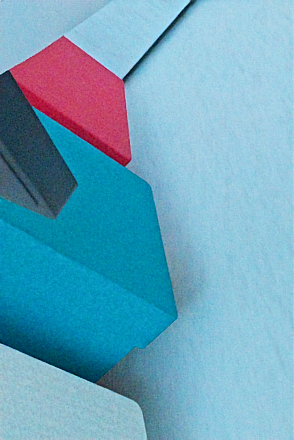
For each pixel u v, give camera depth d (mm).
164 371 497
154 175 668
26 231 367
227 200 546
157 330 413
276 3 651
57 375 361
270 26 637
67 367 429
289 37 600
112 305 398
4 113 57
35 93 532
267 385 411
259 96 589
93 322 404
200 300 507
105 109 612
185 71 736
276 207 492
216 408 435
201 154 617
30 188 65
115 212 456
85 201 438
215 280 505
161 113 729
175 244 574
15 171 63
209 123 634
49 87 560
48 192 66
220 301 488
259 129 562
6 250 369
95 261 394
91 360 428
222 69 670
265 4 668
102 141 557
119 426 366
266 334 434
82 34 790
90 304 396
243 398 421
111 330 409
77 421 347
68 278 384
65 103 559
